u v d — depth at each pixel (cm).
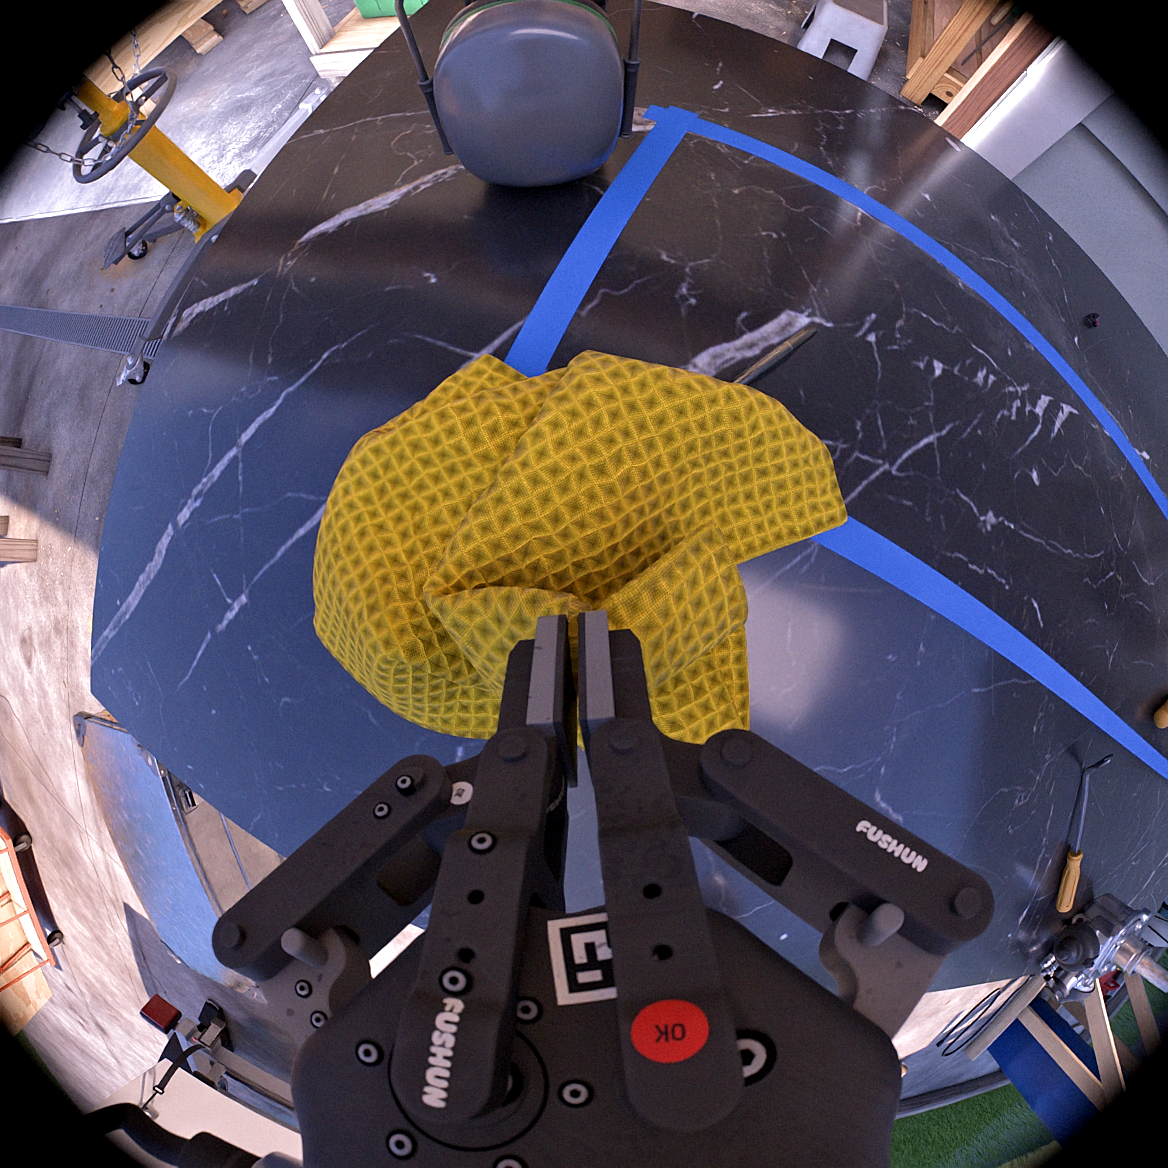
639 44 17.0
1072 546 20.6
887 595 20.9
